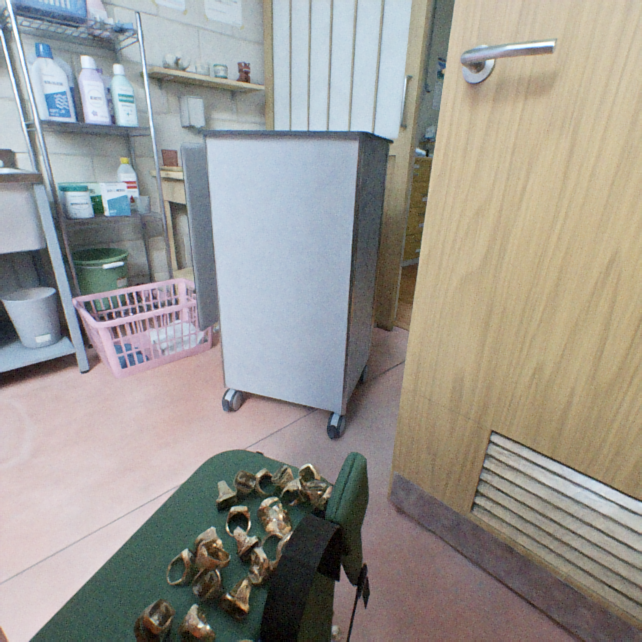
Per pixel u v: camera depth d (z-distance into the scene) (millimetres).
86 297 1589
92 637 268
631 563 604
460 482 792
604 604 648
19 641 683
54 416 1265
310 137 905
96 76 1476
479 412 717
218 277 1139
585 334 560
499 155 577
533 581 732
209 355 1683
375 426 1267
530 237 577
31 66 1371
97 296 1617
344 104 1823
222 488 368
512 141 560
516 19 518
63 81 1418
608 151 488
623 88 463
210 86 1997
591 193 511
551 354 601
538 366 619
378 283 1949
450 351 726
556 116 516
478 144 594
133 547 333
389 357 1715
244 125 2217
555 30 493
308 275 1041
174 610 270
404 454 883
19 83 1510
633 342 523
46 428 1209
